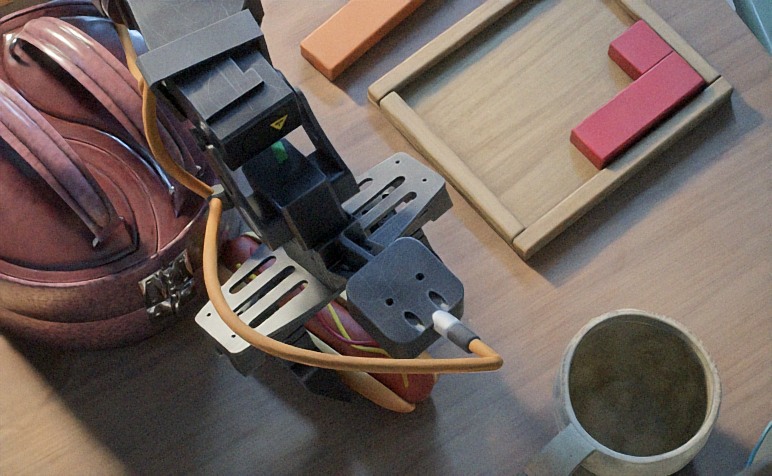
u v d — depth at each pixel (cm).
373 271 93.0
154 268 101.8
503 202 113.6
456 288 92.5
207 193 96.2
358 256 94.5
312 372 101.0
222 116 92.0
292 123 94.3
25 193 101.9
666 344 105.4
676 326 102.5
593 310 111.3
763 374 109.8
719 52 118.6
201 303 111.2
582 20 118.8
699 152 115.7
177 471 107.0
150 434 107.8
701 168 115.3
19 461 107.0
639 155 113.9
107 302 103.0
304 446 107.7
